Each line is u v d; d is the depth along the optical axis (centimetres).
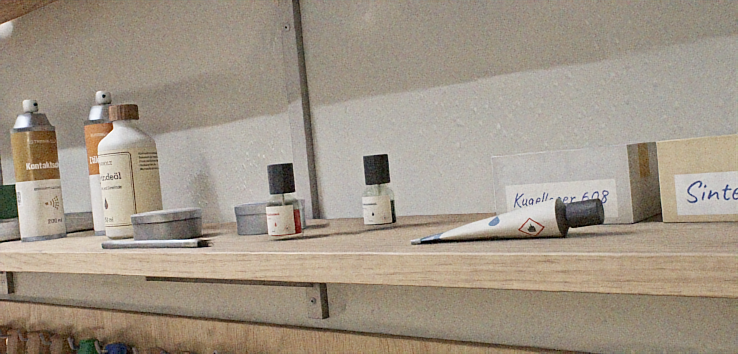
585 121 60.6
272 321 86.6
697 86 54.9
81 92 109.3
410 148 72.1
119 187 75.5
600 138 59.9
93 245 71.3
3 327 123.2
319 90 79.1
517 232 42.9
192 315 96.3
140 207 76.0
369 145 75.3
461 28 67.4
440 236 45.0
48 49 114.4
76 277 114.2
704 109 54.7
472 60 66.9
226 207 90.3
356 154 76.5
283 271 48.8
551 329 63.9
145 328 99.5
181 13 93.0
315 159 80.3
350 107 76.5
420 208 71.8
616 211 46.3
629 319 59.5
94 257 63.7
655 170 50.1
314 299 80.1
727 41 53.4
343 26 76.3
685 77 55.4
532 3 62.8
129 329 102.0
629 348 59.7
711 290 31.9
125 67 101.7
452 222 58.9
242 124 87.3
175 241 59.5
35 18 116.3
